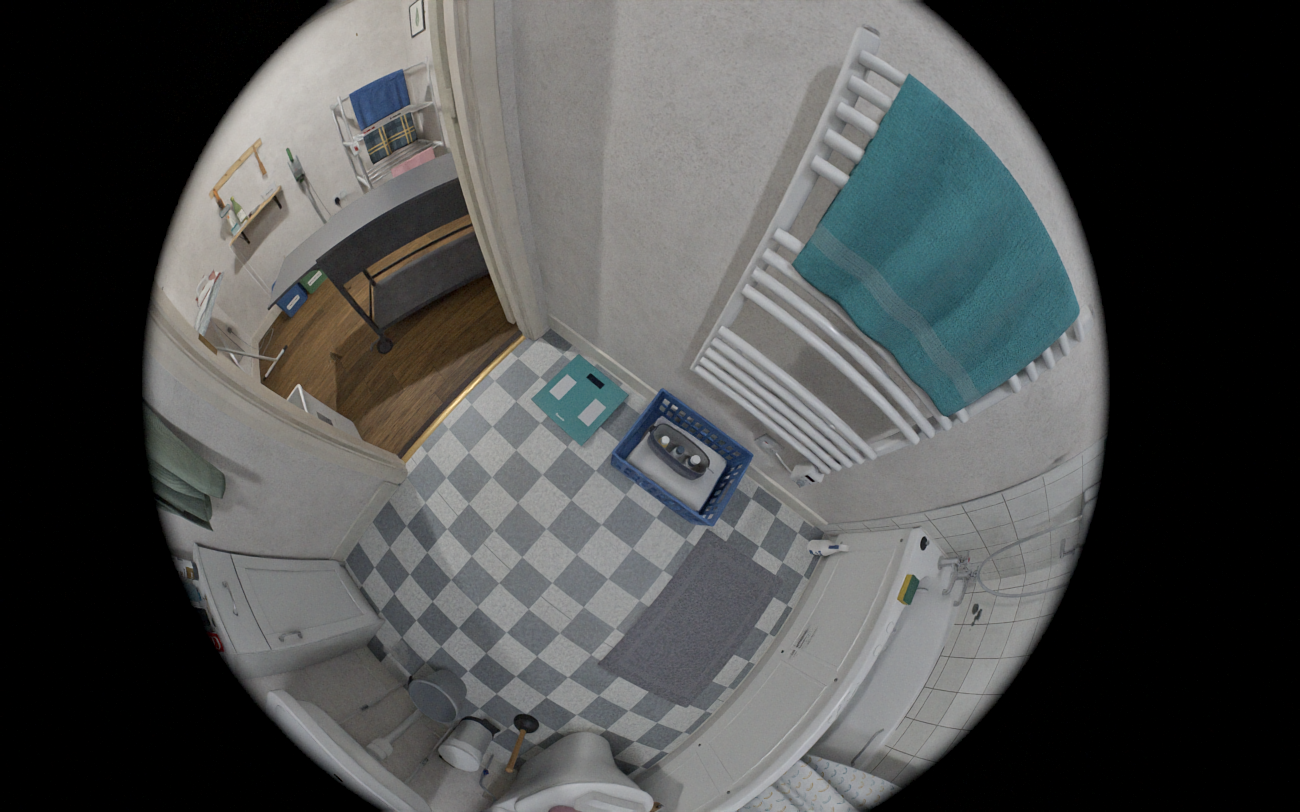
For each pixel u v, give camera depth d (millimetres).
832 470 637
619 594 933
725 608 916
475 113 424
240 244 572
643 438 1159
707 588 951
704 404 1014
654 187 509
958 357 223
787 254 441
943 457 407
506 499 1041
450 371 1238
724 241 511
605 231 696
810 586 938
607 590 936
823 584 852
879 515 717
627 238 670
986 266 131
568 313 1183
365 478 797
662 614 898
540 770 383
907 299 245
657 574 976
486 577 901
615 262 767
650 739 621
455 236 1644
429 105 1125
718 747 469
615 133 448
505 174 623
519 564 942
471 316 1375
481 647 764
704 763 417
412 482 1009
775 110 259
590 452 1155
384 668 583
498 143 530
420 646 703
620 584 950
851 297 320
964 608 361
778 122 273
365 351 1231
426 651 698
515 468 1096
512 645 792
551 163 603
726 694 738
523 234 865
